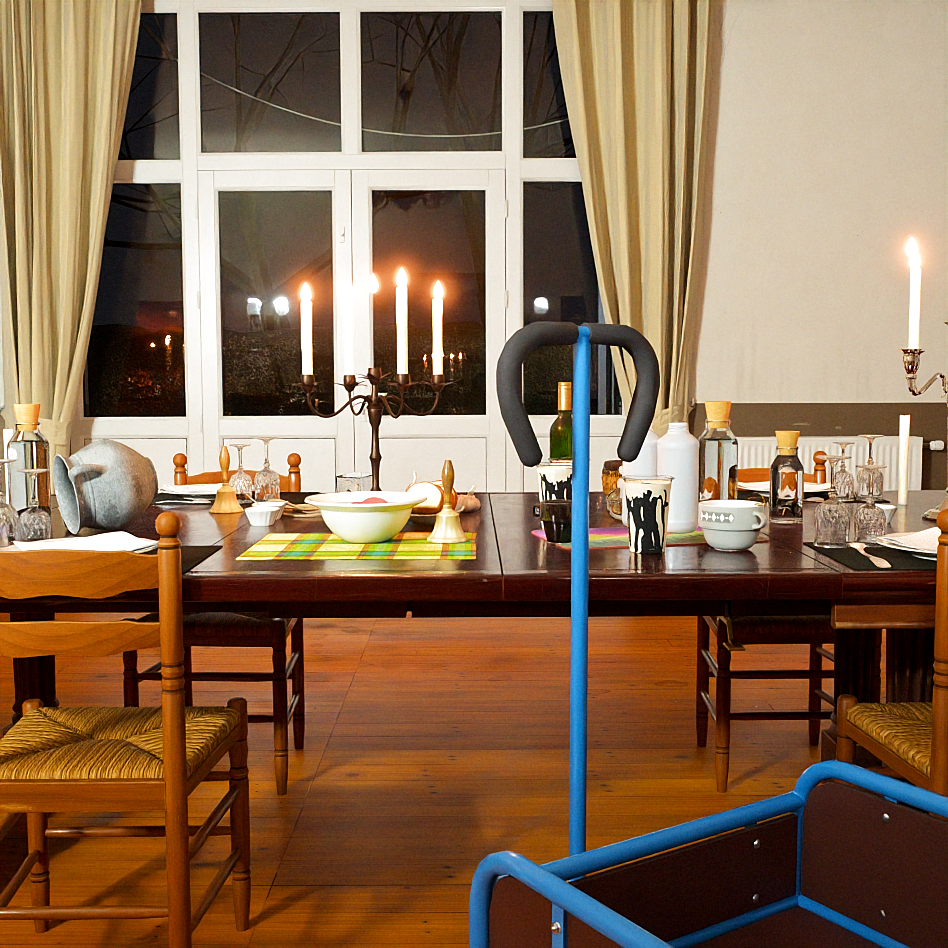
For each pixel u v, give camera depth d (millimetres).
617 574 1796
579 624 1592
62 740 1936
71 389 5421
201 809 2788
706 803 2815
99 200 5341
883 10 5490
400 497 2252
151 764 1812
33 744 1905
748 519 2007
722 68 5509
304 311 2436
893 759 1934
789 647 4461
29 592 1704
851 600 1817
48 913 1782
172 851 1771
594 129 5478
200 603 1954
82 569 1704
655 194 5355
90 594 1709
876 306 5605
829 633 2865
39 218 5361
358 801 2840
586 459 1579
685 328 5418
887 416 5649
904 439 2772
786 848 1608
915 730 1961
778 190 5558
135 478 2269
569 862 1394
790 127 5533
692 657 4308
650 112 5361
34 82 5294
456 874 2415
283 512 2672
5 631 1717
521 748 3247
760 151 5542
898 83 5518
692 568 1850
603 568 1854
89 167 5463
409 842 2585
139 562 1729
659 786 2936
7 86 5391
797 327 5612
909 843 1465
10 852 2531
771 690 3842
